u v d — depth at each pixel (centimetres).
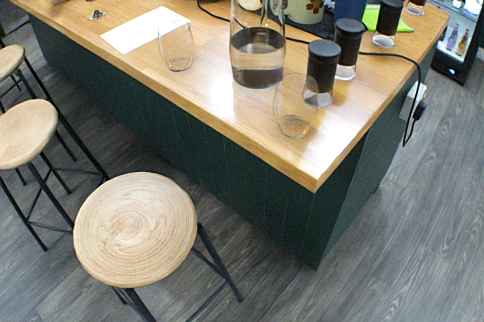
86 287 138.9
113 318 130.5
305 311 131.9
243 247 151.0
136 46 83.0
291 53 78.6
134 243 79.4
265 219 142.2
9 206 165.6
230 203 157.3
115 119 204.3
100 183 143.5
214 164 142.6
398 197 163.8
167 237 80.3
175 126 145.9
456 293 129.6
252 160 119.3
